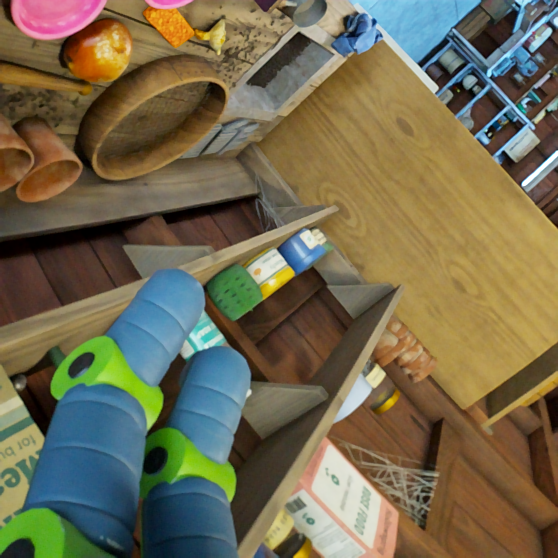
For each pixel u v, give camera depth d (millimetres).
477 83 6402
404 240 1409
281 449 543
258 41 965
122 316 76
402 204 1426
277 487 413
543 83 6254
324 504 487
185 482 59
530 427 1710
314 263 1214
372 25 1272
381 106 1483
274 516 374
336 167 1491
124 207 822
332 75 1535
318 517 478
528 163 6119
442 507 878
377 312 1093
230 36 872
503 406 1293
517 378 1402
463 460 1202
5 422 293
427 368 1087
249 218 1438
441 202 1399
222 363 82
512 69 6379
